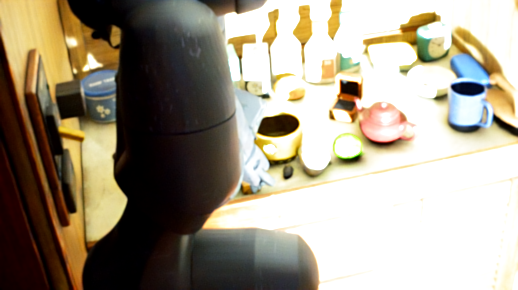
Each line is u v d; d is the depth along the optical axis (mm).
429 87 1636
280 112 1477
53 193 983
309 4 1720
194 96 636
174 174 661
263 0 705
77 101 1252
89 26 700
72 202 1021
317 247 1412
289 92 1628
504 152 1376
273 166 1438
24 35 986
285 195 1308
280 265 723
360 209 1407
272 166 1438
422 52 1732
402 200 1420
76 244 1154
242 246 734
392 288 1529
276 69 1684
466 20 1721
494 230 1510
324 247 1416
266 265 721
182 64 625
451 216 1454
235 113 686
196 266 724
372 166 1414
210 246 737
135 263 709
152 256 700
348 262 1455
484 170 1389
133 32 628
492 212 1481
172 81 627
